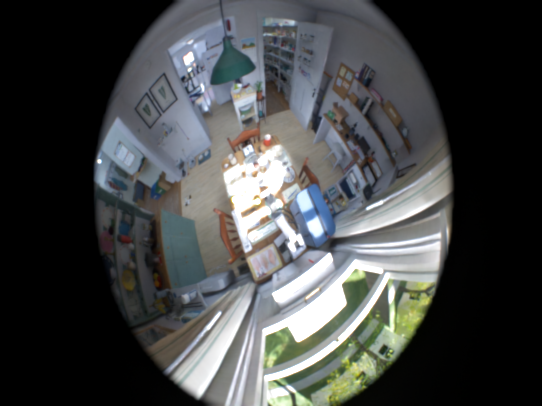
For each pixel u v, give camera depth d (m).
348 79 1.019
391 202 0.236
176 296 0.481
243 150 1.219
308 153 2.157
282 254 0.904
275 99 2.786
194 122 1.555
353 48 0.589
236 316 0.307
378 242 0.315
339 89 1.299
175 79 0.712
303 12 0.551
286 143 2.222
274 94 2.892
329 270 0.495
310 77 1.418
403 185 0.203
